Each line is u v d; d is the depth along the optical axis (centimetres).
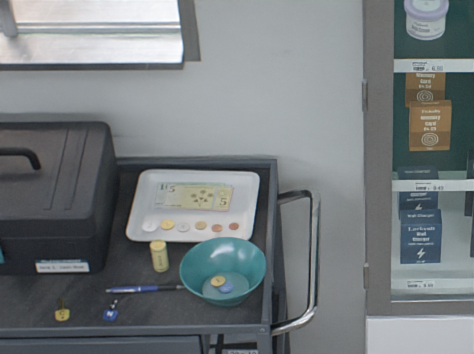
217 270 239.4
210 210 251.0
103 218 238.5
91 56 242.6
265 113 255.9
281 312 279.3
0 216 228.0
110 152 246.0
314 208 256.0
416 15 206.8
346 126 259.2
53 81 247.7
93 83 248.6
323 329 301.4
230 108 254.5
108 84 248.9
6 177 235.0
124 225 248.1
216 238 238.1
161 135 258.4
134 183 256.4
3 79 246.8
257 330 232.5
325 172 267.5
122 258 242.0
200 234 246.6
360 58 247.7
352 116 257.5
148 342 231.5
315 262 245.7
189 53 244.3
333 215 276.1
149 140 259.1
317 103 254.8
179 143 260.1
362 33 243.7
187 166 259.4
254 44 244.2
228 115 255.7
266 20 240.5
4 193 232.0
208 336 239.6
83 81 248.1
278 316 280.6
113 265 240.7
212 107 254.1
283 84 251.1
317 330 301.5
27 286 236.3
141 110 253.7
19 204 230.2
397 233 253.3
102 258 237.7
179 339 232.0
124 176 257.8
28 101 250.8
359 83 251.9
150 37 247.3
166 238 243.0
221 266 239.5
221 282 237.2
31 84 248.0
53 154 239.7
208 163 259.2
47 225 229.3
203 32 241.7
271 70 248.6
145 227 247.1
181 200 252.3
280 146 262.0
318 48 245.6
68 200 231.0
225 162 259.4
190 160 259.5
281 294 282.9
